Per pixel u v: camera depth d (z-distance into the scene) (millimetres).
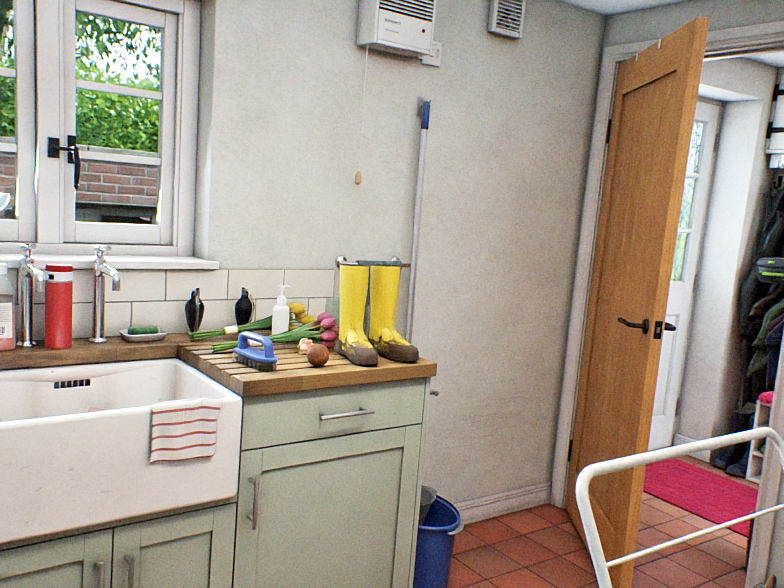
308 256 2547
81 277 2120
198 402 1748
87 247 2229
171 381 2132
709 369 4287
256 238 2422
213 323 2376
